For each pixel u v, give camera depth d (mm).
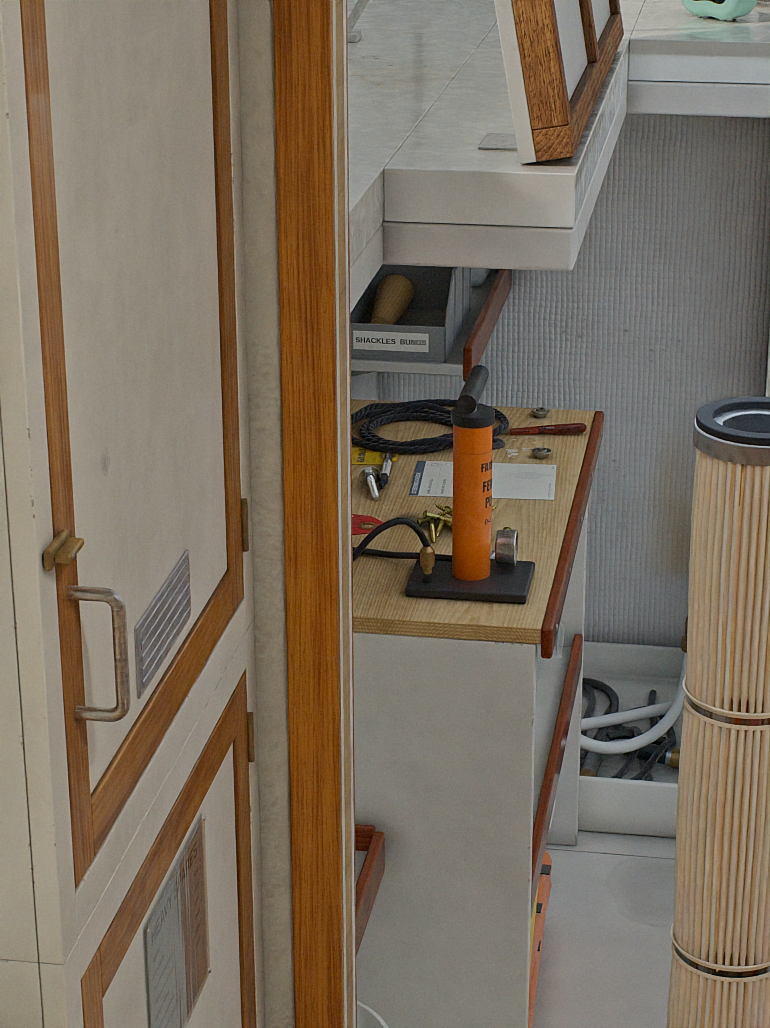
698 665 2173
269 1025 2260
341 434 2033
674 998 2325
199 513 1864
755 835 2210
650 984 3273
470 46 3159
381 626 2677
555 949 3362
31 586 1431
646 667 4155
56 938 1526
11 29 1316
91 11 1484
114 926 1658
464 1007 2852
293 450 2015
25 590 1433
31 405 1394
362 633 2685
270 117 1919
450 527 2946
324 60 1881
